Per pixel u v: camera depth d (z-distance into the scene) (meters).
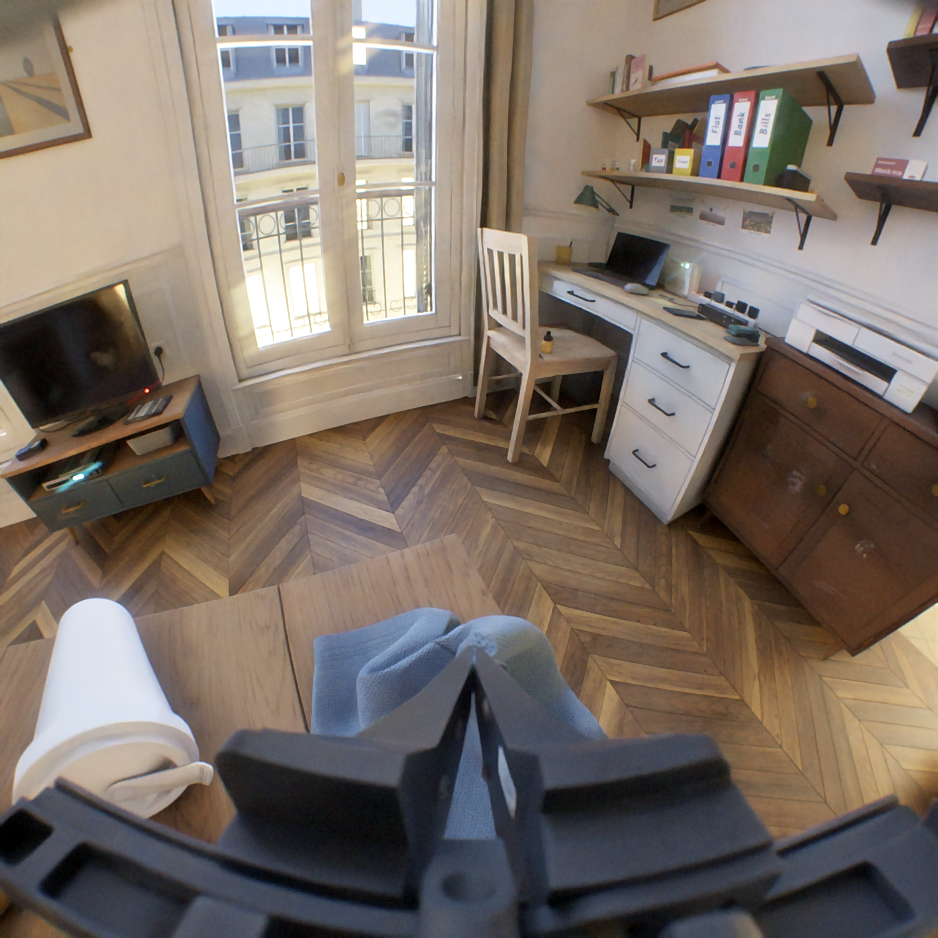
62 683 0.106
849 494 0.665
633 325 1.181
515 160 1.210
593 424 1.854
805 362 0.715
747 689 0.762
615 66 1.096
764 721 0.674
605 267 1.549
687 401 1.058
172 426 1.128
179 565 1.074
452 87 1.027
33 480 0.878
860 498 0.633
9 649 0.161
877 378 0.558
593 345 1.506
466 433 1.758
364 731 0.057
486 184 1.282
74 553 1.018
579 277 1.363
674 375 1.080
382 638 0.239
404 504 1.391
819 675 0.736
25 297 0.722
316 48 0.755
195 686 0.188
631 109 1.108
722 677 0.810
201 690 0.187
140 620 0.218
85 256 0.795
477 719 0.090
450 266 1.594
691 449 1.089
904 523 0.524
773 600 0.991
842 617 0.692
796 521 0.841
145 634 0.209
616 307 1.227
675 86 0.786
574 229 1.659
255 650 0.221
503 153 1.171
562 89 1.129
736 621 0.952
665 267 1.484
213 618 0.235
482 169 1.233
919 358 0.454
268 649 0.223
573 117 1.240
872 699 0.627
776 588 1.029
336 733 0.178
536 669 0.198
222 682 0.195
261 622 0.240
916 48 0.279
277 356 1.490
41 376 0.783
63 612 0.809
